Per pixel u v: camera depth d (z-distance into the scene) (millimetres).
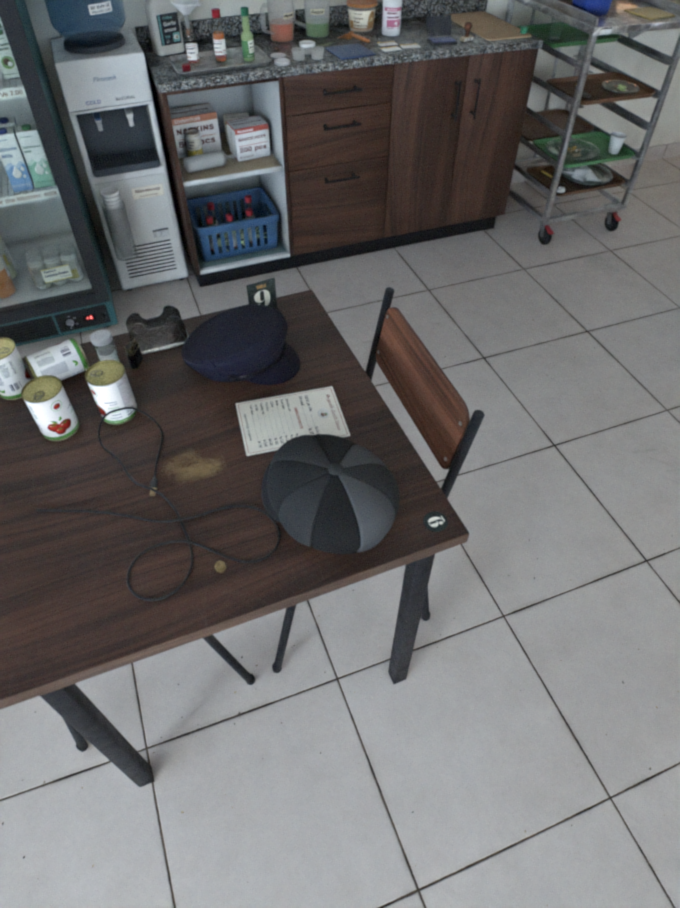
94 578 1011
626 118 2895
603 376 2460
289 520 1015
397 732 1564
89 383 1161
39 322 2482
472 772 1501
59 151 2037
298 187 2613
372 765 1512
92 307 2522
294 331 1441
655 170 3713
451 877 1355
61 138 2194
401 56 2348
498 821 1429
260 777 1492
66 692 1006
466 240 3140
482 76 2541
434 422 1287
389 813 1441
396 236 3042
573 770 1503
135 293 2824
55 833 1406
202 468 1166
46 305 2416
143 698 1617
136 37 2407
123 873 1356
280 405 1276
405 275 2925
